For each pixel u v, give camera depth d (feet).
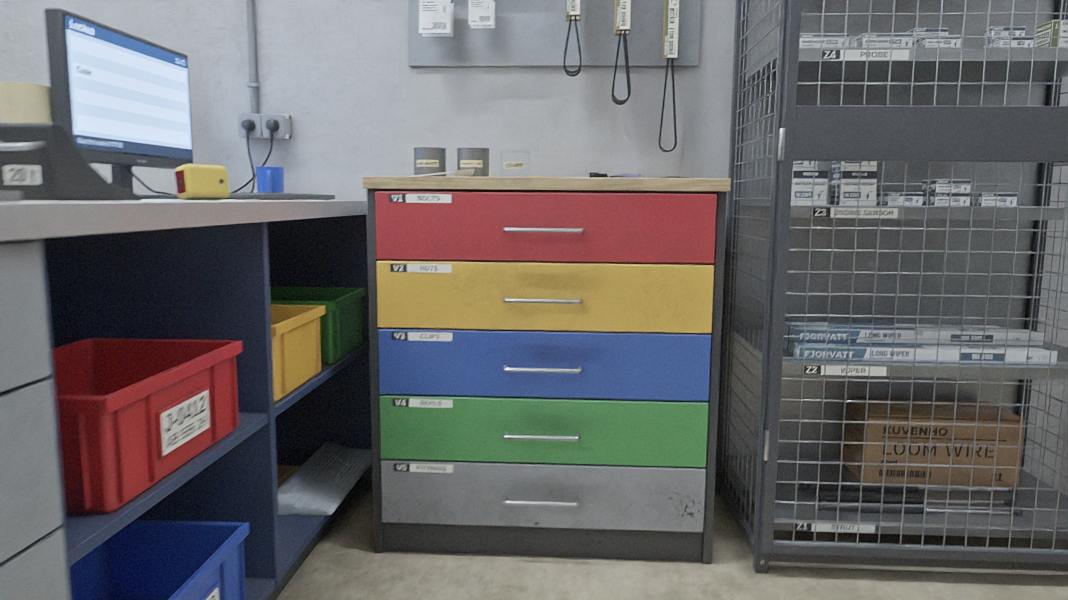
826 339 5.543
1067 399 7.266
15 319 2.567
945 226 7.058
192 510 4.999
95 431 3.239
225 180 4.851
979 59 5.439
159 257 4.781
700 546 6.040
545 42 7.040
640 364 5.769
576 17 6.824
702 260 5.639
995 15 6.789
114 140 5.894
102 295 4.835
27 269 2.620
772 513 5.708
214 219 3.863
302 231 7.292
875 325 6.193
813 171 5.670
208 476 4.961
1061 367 5.711
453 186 5.658
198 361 3.963
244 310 4.798
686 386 5.773
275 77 7.262
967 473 6.671
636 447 5.858
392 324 5.832
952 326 6.176
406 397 5.904
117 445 3.301
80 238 4.792
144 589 4.679
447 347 5.833
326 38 7.187
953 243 7.075
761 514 5.788
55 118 5.363
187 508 4.999
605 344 5.763
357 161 7.327
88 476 3.271
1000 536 5.898
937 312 7.167
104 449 3.256
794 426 7.388
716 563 6.031
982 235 7.051
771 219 5.554
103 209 2.951
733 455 7.459
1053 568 5.742
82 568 4.468
